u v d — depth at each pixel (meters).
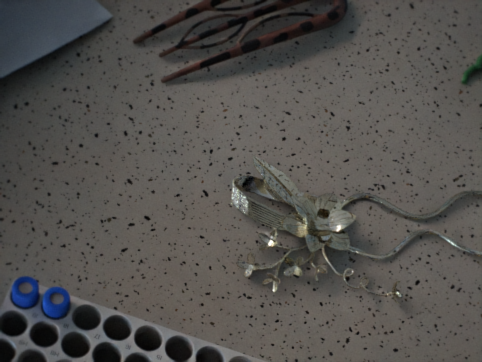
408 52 0.698
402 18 0.711
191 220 0.612
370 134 0.662
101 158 0.621
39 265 0.583
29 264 0.582
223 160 0.635
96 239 0.596
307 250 0.616
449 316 0.612
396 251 0.624
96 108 0.637
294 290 0.603
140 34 0.668
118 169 0.620
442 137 0.670
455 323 0.610
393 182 0.648
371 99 0.675
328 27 0.690
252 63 0.672
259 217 0.617
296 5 0.700
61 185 0.608
